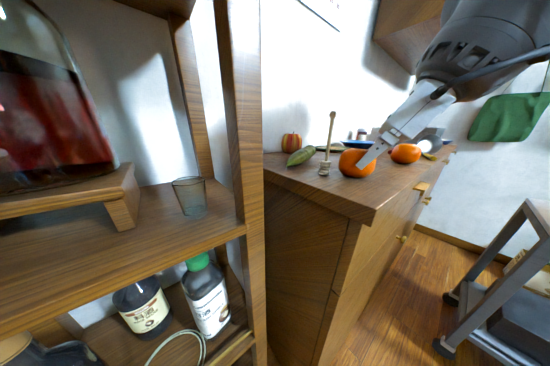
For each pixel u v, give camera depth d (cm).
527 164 95.8
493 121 99.0
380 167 35.4
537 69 86.6
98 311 38.3
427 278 100.5
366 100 87.7
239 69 14.4
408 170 33.2
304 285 33.3
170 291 45.0
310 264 29.8
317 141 71.7
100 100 27.6
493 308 50.2
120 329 36.3
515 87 92.9
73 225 20.4
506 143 99.7
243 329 36.9
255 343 36.3
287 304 42.4
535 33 13.8
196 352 32.9
